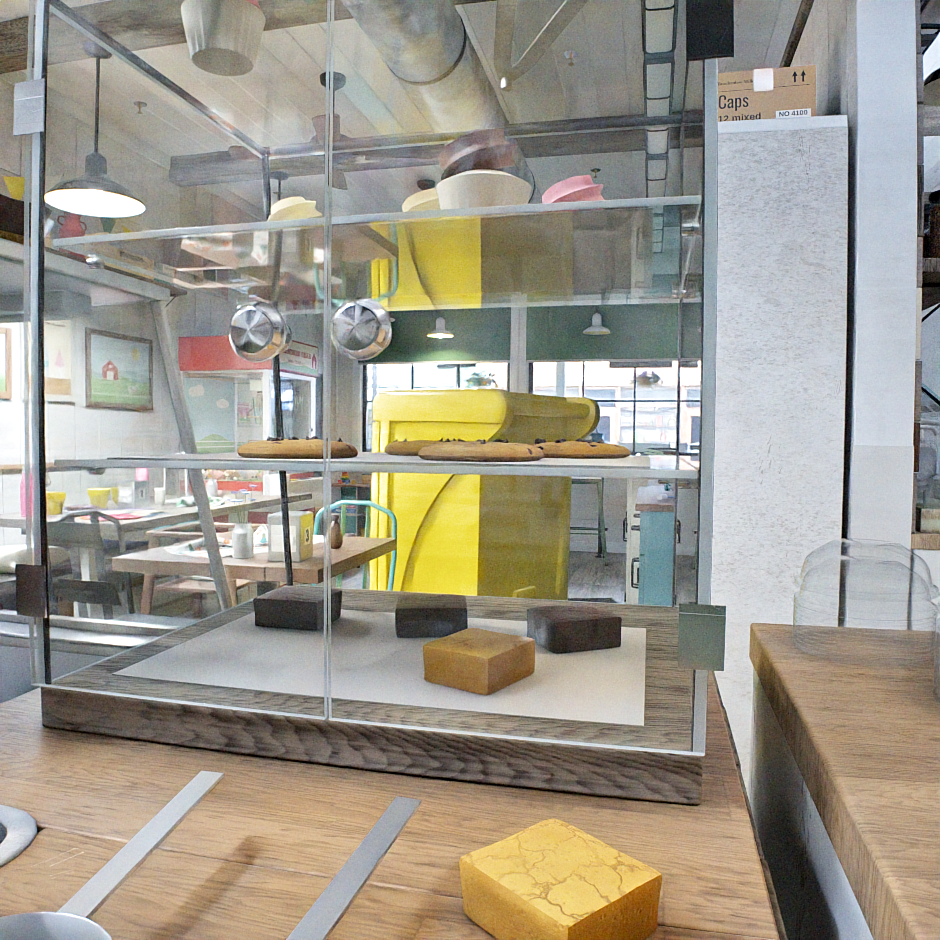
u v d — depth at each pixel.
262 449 0.523
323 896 0.280
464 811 0.408
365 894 0.331
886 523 1.715
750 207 1.780
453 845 0.373
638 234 0.495
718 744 0.499
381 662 0.577
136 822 0.388
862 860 0.360
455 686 0.517
